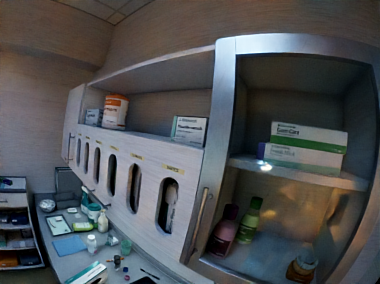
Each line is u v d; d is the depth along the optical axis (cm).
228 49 29.4
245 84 50.8
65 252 69.0
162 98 85.5
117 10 118.1
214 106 31.4
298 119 41.5
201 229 30.5
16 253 86.0
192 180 33.7
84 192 123.0
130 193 55.1
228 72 29.5
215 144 30.7
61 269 54.3
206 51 35.5
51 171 141.2
